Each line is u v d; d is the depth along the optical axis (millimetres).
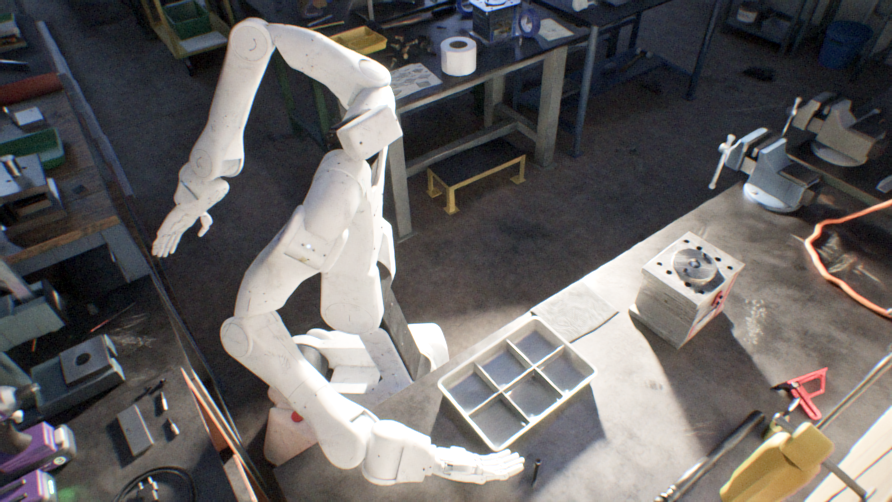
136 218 2511
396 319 1566
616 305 1433
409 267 2708
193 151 1286
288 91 3379
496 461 1090
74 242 1554
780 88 3830
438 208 3014
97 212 1586
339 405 1061
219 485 1127
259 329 1095
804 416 1205
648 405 1232
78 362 1402
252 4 2980
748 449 1156
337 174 1034
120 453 1179
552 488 1108
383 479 1016
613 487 1107
